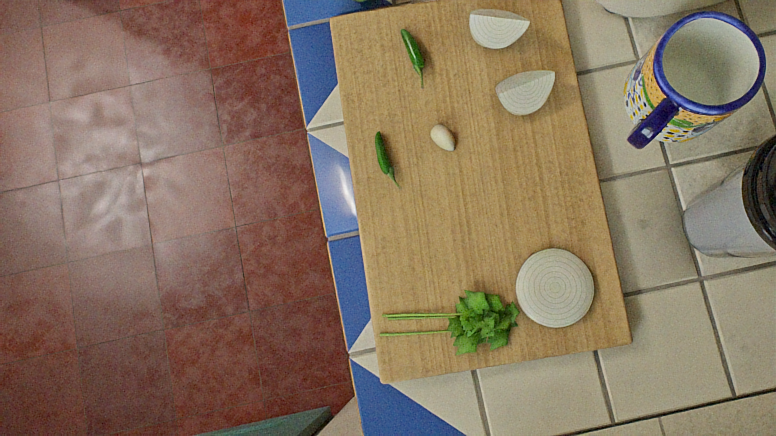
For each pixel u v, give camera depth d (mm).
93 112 1571
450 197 587
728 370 575
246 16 1607
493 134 596
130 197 1533
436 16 617
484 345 563
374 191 589
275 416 1439
